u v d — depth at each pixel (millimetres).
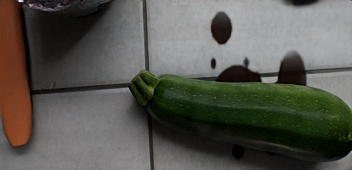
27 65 289
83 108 296
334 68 313
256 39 304
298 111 263
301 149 268
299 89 275
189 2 296
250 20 302
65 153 298
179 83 270
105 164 302
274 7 303
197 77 302
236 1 299
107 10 291
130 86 271
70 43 290
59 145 297
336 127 261
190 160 309
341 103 270
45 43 288
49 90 292
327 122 260
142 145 304
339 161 322
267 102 266
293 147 269
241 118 266
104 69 295
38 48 288
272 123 264
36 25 286
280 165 317
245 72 305
